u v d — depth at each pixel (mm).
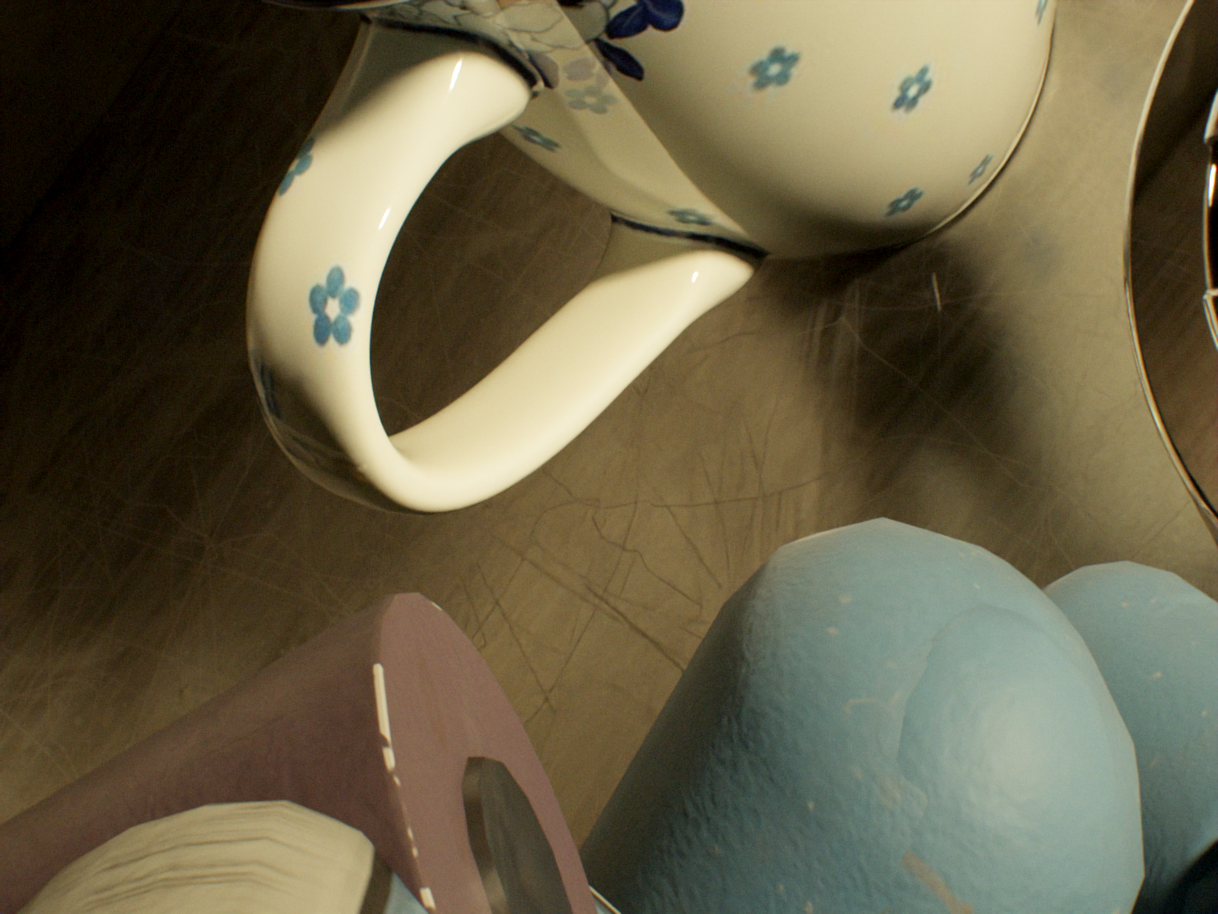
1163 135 251
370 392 273
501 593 376
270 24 438
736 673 101
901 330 353
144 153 445
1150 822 126
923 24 298
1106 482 330
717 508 361
